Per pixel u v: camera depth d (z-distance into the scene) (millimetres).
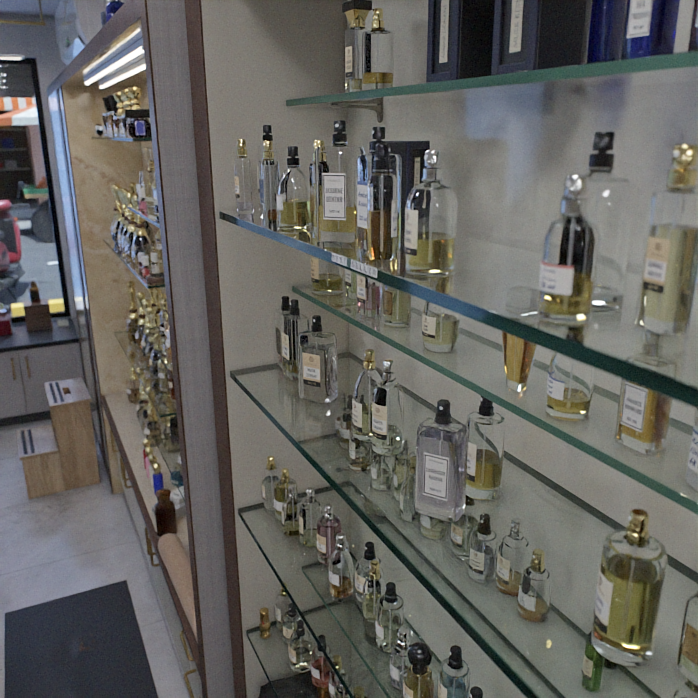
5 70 4422
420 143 935
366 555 1065
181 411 1392
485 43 763
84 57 2040
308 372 1111
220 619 1573
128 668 2401
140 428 3012
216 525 1501
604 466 780
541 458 879
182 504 2319
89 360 3784
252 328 1270
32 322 4519
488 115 880
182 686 2326
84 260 3188
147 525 2268
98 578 2893
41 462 3501
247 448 1334
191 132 1253
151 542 2349
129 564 2985
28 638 2547
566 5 656
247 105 1155
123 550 3085
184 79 1223
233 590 1453
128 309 3339
